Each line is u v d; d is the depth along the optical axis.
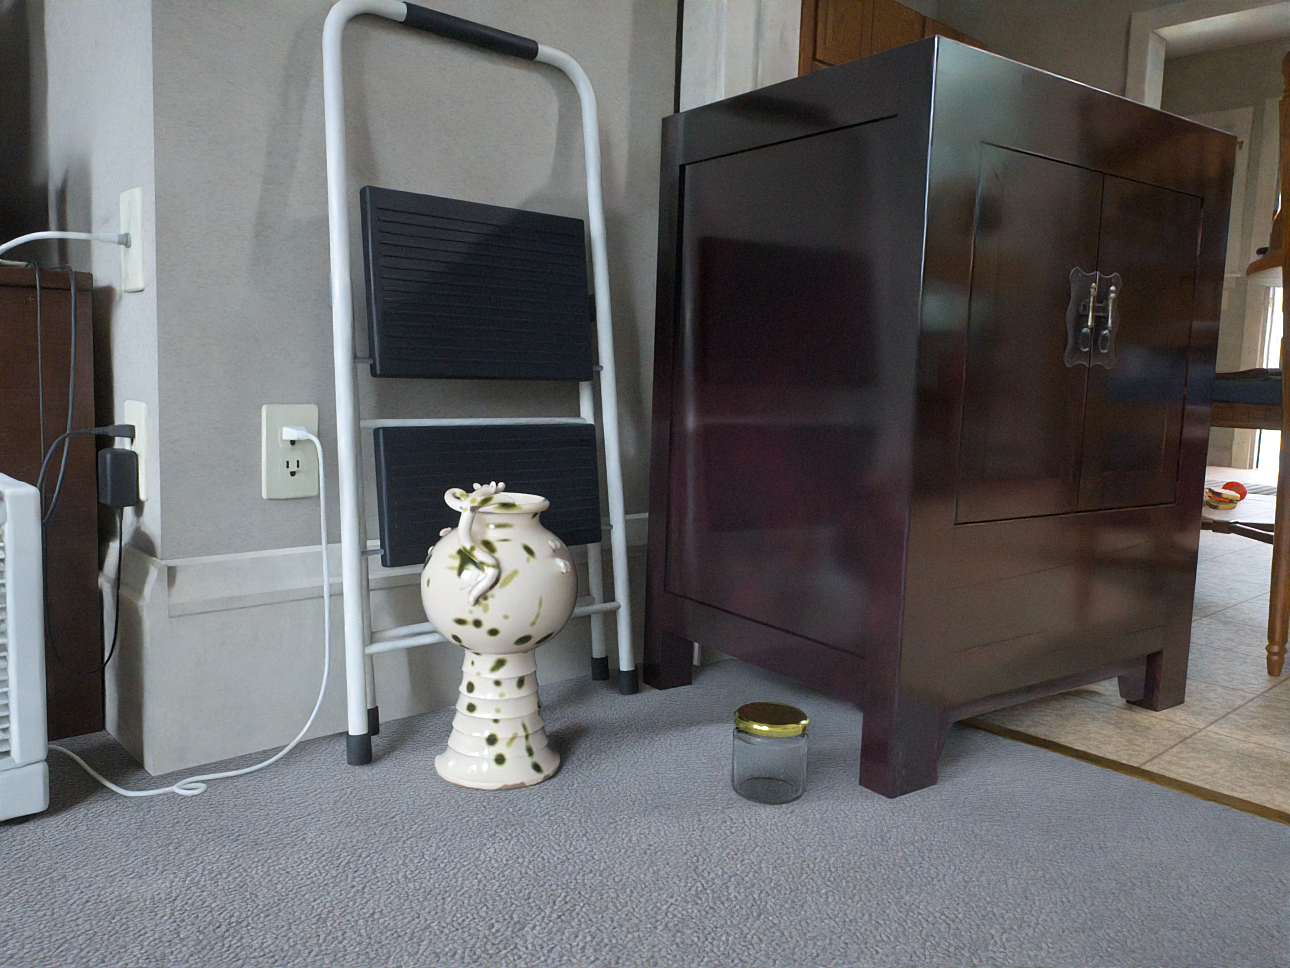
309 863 0.954
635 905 0.899
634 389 1.596
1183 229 1.378
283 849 0.979
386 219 1.220
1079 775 1.231
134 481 1.162
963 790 1.175
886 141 1.121
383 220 1.217
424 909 0.881
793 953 0.834
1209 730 1.408
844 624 1.198
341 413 1.181
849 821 1.083
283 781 1.135
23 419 1.173
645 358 1.605
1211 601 2.252
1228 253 5.951
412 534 1.230
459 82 1.332
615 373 1.566
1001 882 0.963
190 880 0.916
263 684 1.215
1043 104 1.168
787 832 1.052
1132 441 1.361
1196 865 1.011
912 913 0.902
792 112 1.231
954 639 1.179
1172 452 1.425
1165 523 1.433
